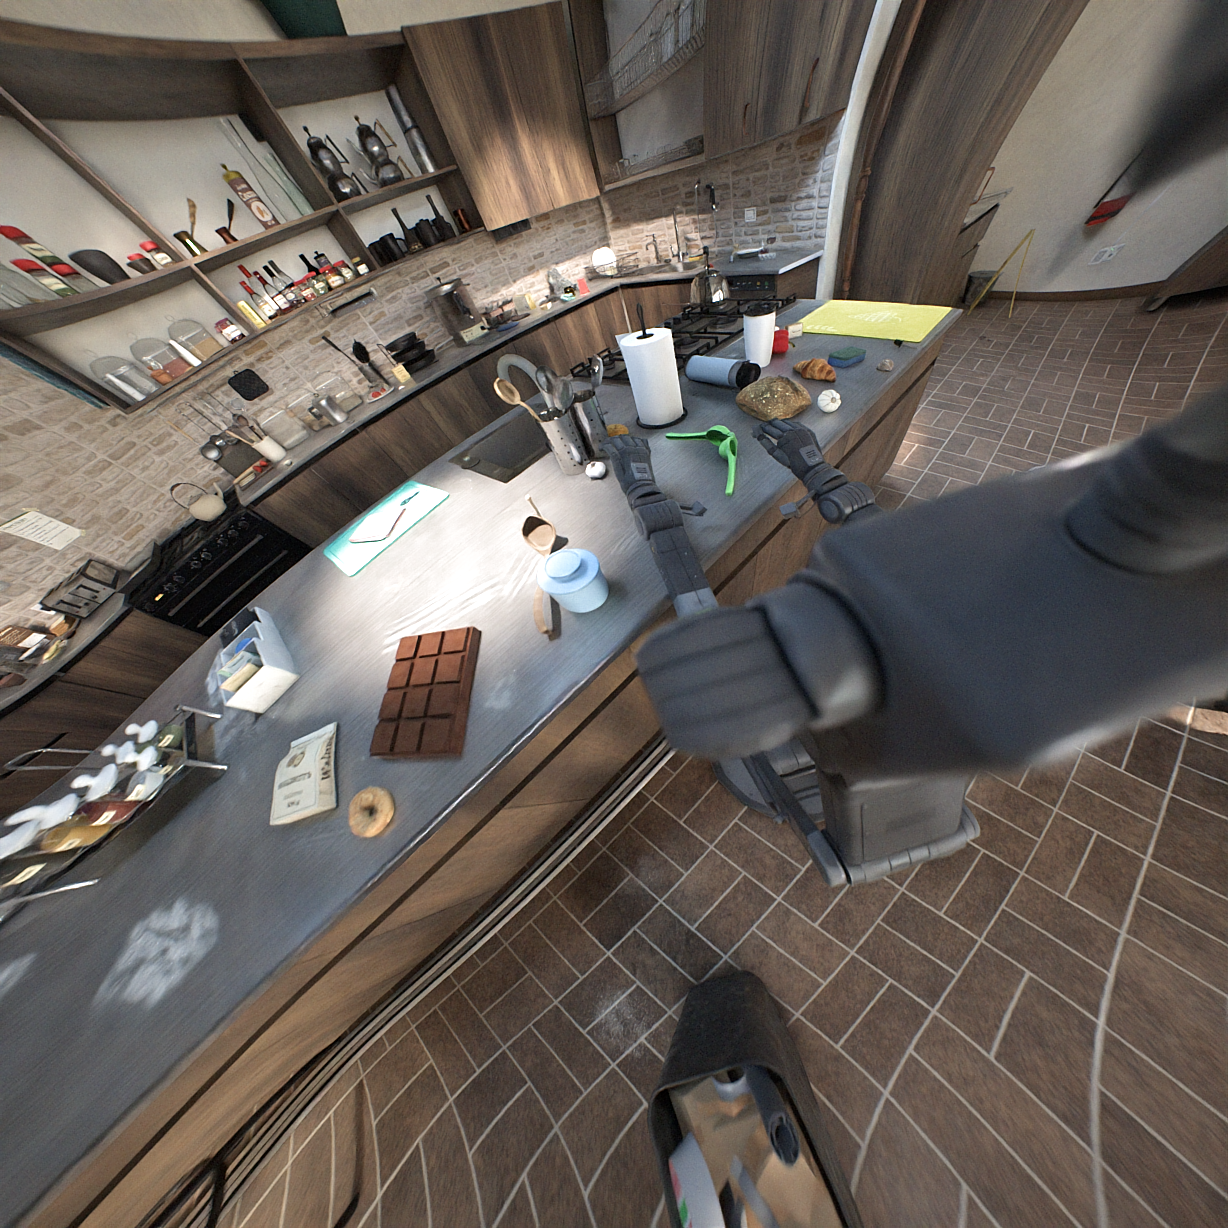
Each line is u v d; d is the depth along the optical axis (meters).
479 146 1.511
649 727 1.176
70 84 1.017
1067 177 2.088
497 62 1.397
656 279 2.195
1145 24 1.823
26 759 1.508
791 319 1.203
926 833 0.505
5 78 0.985
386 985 0.927
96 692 1.570
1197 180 1.943
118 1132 0.384
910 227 1.602
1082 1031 0.666
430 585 0.818
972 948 0.790
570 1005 0.944
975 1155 0.626
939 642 0.145
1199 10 0.058
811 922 0.940
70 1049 0.434
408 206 1.672
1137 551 0.124
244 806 0.608
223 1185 0.720
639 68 1.451
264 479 1.790
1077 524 0.145
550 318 2.264
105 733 1.680
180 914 0.508
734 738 0.183
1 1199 0.376
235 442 1.798
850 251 1.674
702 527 0.707
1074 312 2.335
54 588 1.529
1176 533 0.110
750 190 1.773
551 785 0.836
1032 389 1.927
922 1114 0.657
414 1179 0.784
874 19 1.204
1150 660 0.113
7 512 1.342
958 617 0.147
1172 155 0.061
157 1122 0.467
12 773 1.478
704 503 0.743
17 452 1.282
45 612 1.568
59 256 1.144
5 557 1.397
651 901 1.076
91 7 1.075
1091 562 0.141
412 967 0.997
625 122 1.768
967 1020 0.713
